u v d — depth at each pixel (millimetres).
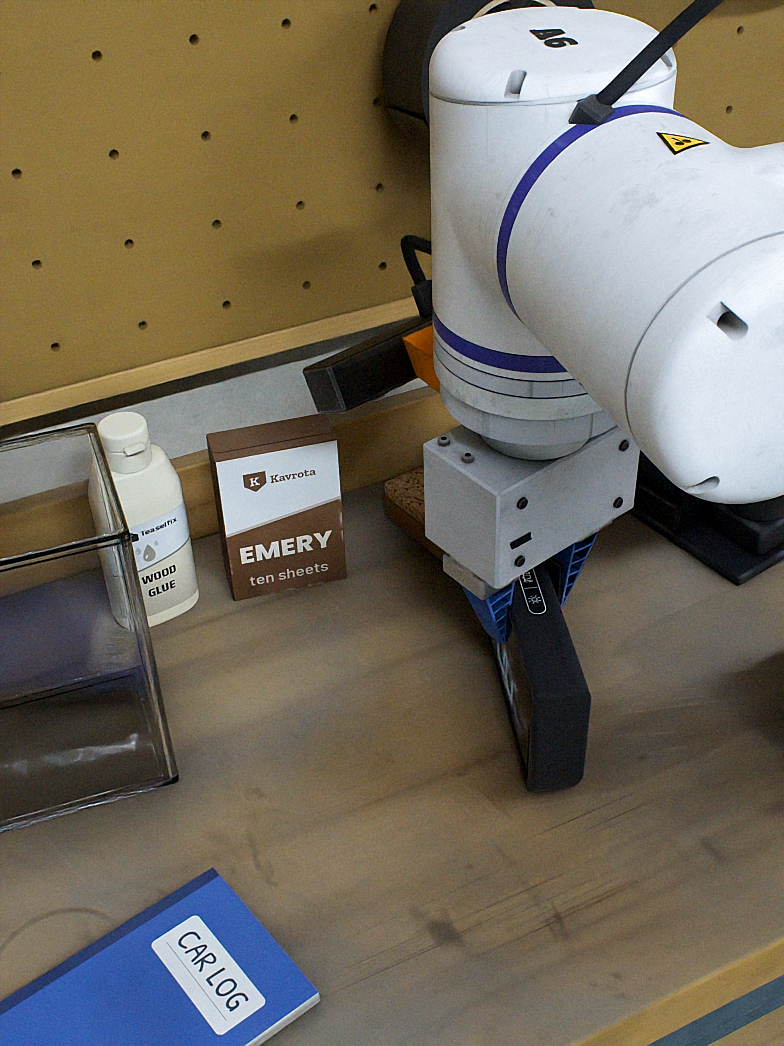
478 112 478
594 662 740
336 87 703
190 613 785
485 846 637
